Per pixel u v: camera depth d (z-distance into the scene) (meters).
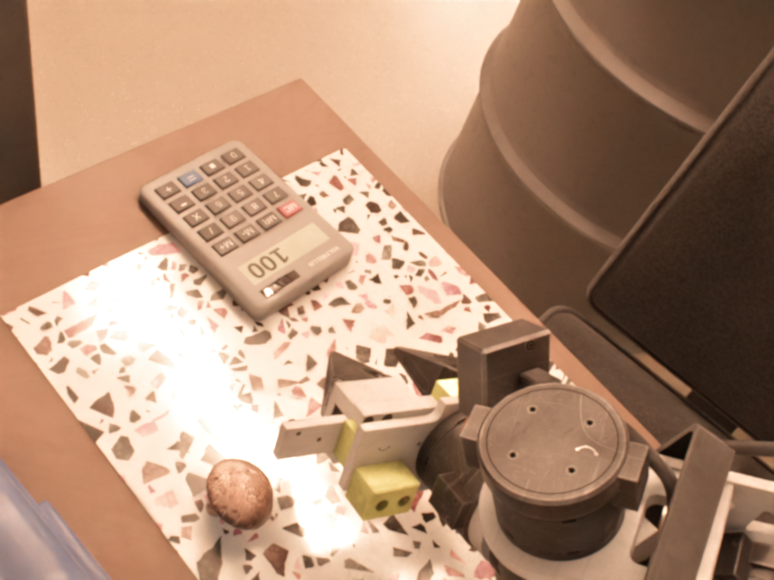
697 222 0.983
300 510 0.620
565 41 1.351
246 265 0.695
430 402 0.511
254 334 0.685
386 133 1.890
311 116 0.823
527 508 0.372
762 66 0.870
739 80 1.198
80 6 1.880
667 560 0.376
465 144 1.707
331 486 0.634
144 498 0.599
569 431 0.387
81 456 0.605
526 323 0.470
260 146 0.789
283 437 0.474
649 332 1.102
